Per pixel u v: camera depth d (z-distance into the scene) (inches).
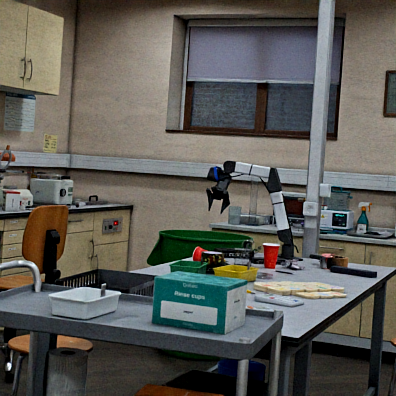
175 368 198.07
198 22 273.69
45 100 267.86
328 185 169.44
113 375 188.24
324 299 118.54
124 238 270.16
